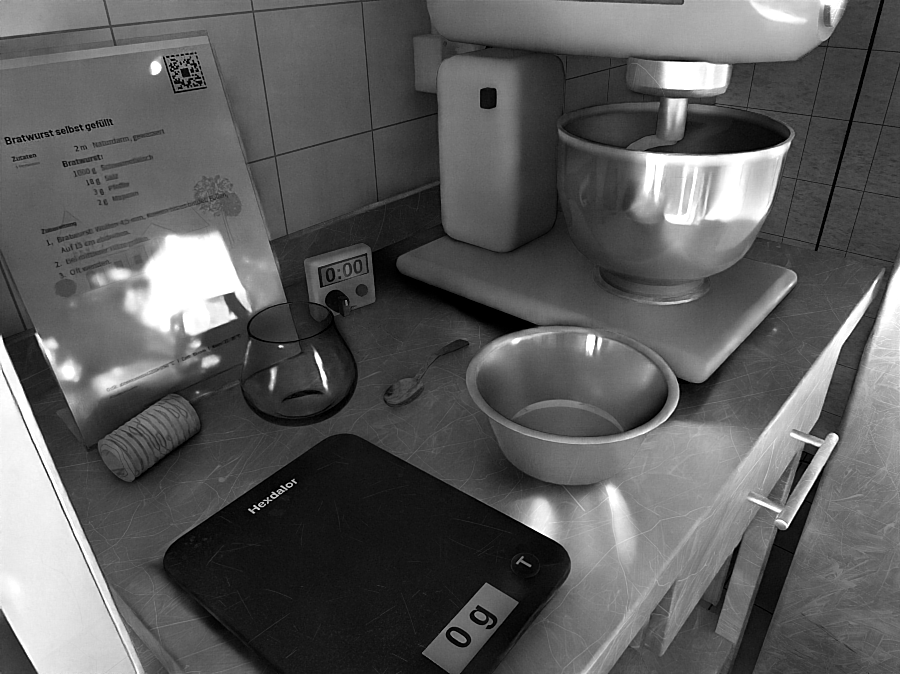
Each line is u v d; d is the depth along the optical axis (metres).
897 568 0.959
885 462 0.911
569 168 0.627
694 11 0.528
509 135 0.709
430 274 0.765
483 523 0.446
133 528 0.473
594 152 0.588
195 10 0.639
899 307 0.823
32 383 0.613
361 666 0.358
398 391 0.606
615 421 0.562
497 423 0.487
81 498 0.500
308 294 0.789
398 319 0.731
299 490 0.477
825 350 0.658
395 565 0.417
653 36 0.564
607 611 0.405
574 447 0.457
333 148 0.819
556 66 0.728
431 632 0.376
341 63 0.787
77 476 0.522
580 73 1.171
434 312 0.743
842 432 0.937
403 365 0.651
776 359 0.644
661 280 0.641
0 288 0.589
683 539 0.453
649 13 0.551
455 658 0.361
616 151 0.572
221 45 0.670
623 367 0.556
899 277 0.810
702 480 0.502
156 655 0.420
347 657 0.363
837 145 1.522
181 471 0.524
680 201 0.570
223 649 0.389
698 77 0.574
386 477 0.487
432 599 0.395
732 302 0.670
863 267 0.819
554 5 0.602
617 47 0.598
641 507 0.480
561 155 0.641
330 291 0.719
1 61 0.477
